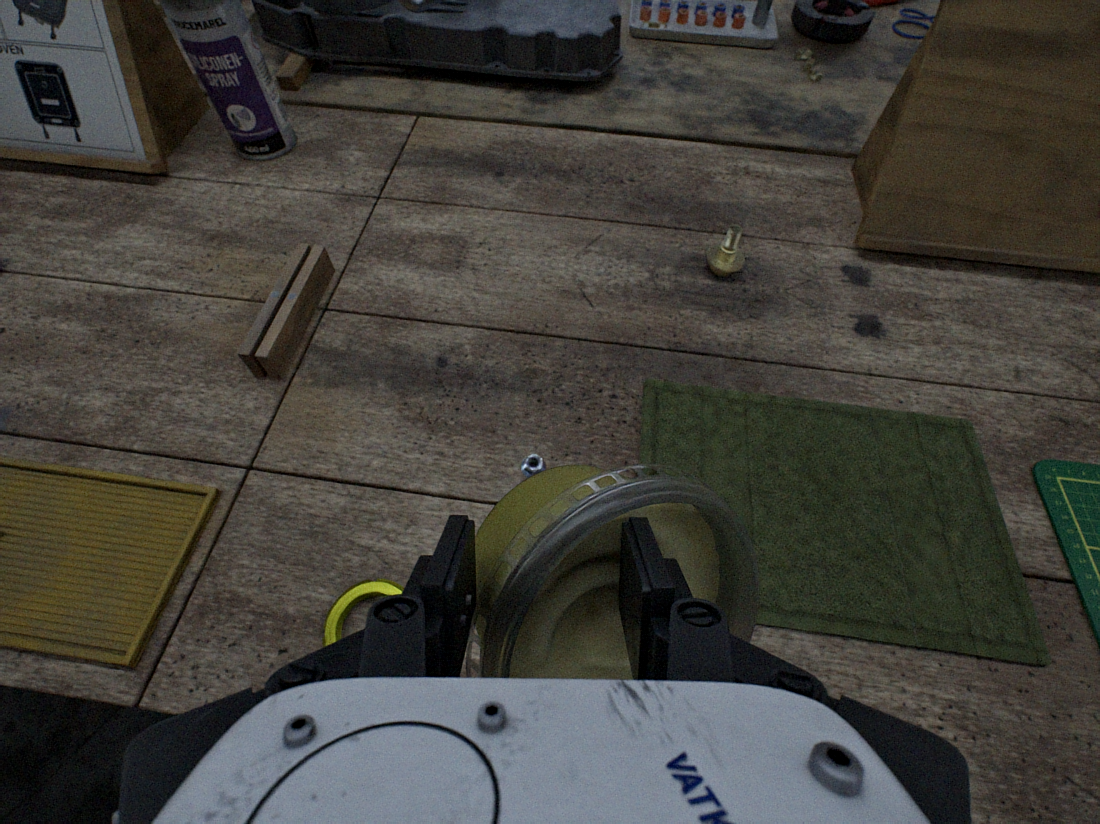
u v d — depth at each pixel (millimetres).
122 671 307
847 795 66
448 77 662
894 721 97
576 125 612
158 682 304
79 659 310
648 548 139
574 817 61
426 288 471
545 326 450
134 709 1042
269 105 533
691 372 427
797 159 582
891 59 705
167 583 326
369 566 342
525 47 607
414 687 84
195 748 89
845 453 386
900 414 404
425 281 475
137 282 470
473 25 603
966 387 424
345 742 73
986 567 343
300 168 560
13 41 496
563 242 505
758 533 353
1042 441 398
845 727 78
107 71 500
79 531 348
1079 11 400
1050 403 416
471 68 633
